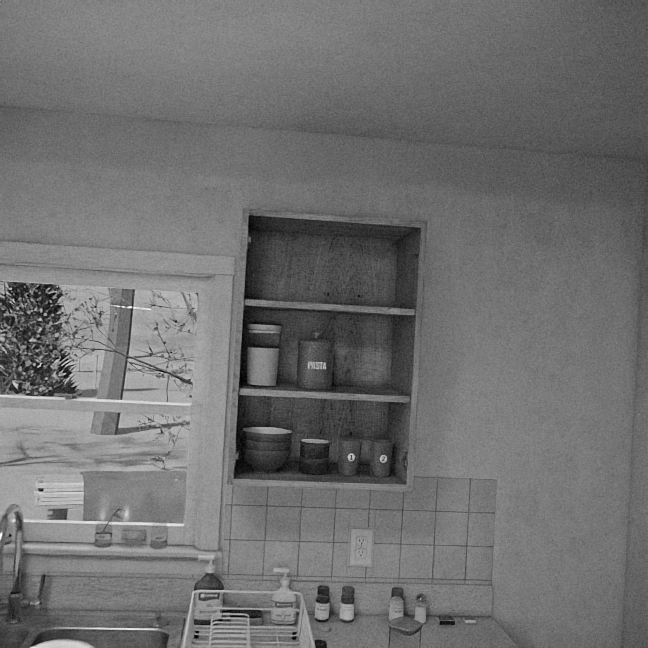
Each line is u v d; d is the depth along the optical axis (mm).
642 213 2516
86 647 821
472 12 1458
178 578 2337
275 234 2364
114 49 1765
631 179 2512
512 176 2468
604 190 2502
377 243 2398
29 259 2287
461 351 2448
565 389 2485
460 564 2443
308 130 2376
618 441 2505
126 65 1871
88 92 2111
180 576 2347
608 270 2503
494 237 2461
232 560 2364
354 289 2390
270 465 2141
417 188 2434
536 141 2355
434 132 2317
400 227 2123
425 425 2434
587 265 2495
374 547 2413
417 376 2103
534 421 2474
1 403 2322
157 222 2345
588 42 1570
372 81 1885
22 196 2301
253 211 2055
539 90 1882
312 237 2376
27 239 2303
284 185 2388
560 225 2485
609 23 1473
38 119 2307
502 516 2461
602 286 2500
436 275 2440
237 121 2319
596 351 2497
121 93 2102
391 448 2204
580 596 2489
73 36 1699
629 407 2509
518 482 2467
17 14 1594
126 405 2363
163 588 2323
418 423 2432
